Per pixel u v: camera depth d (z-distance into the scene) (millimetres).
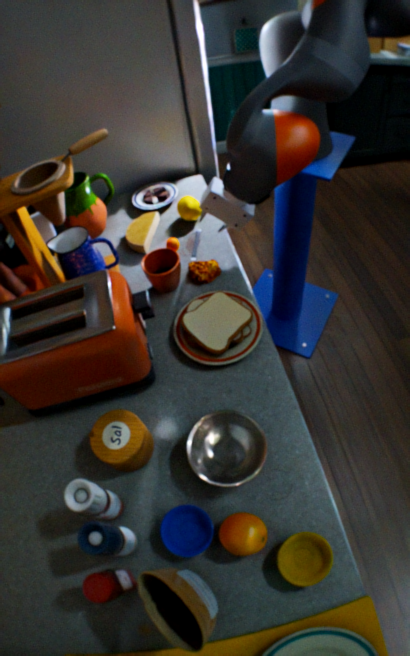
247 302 719
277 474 536
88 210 858
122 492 545
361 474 1322
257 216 2323
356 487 1294
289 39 750
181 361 680
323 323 1758
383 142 2406
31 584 457
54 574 468
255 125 560
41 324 532
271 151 577
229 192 707
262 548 471
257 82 2434
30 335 542
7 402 668
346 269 1966
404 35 486
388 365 1588
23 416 646
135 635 406
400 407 1460
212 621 349
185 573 397
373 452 1366
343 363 1630
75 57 722
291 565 442
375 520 1203
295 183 1145
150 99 868
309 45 488
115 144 950
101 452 523
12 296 791
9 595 443
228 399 624
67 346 508
